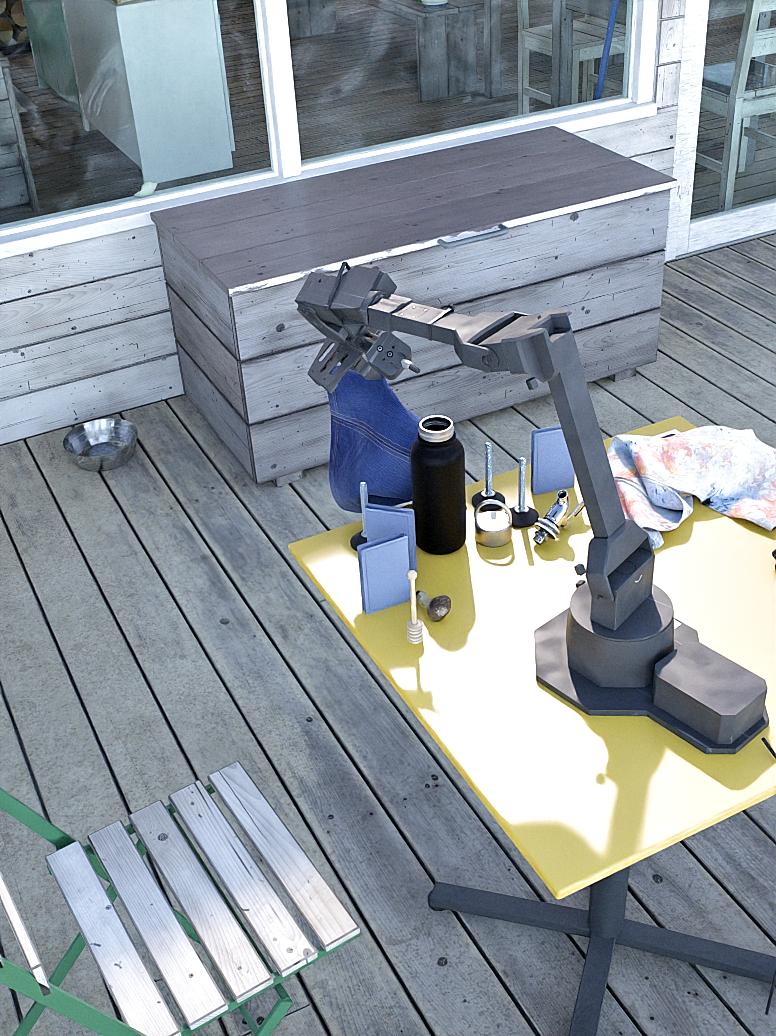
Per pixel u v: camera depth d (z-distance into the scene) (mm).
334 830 2226
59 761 2408
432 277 3073
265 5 3205
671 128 4010
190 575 2902
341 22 7791
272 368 2989
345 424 1782
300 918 2068
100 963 1480
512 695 1433
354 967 1982
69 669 2643
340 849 2189
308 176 3485
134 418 3557
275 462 3136
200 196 3392
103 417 3578
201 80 5174
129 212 3316
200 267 2965
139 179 5375
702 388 3530
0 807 1573
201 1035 1892
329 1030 1891
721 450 1760
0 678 2627
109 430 3443
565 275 3276
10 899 1244
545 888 2093
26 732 2482
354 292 1458
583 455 1329
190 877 1576
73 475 3311
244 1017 1792
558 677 1441
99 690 2578
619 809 1280
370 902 2088
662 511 1728
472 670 1474
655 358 3584
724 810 1271
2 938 2062
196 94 5195
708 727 1337
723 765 1323
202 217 3206
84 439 3423
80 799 2321
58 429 3530
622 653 1391
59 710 2532
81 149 5799
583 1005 1859
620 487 1754
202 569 2920
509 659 1487
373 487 1710
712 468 1745
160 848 1620
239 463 3316
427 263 3045
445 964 1978
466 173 3387
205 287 3016
